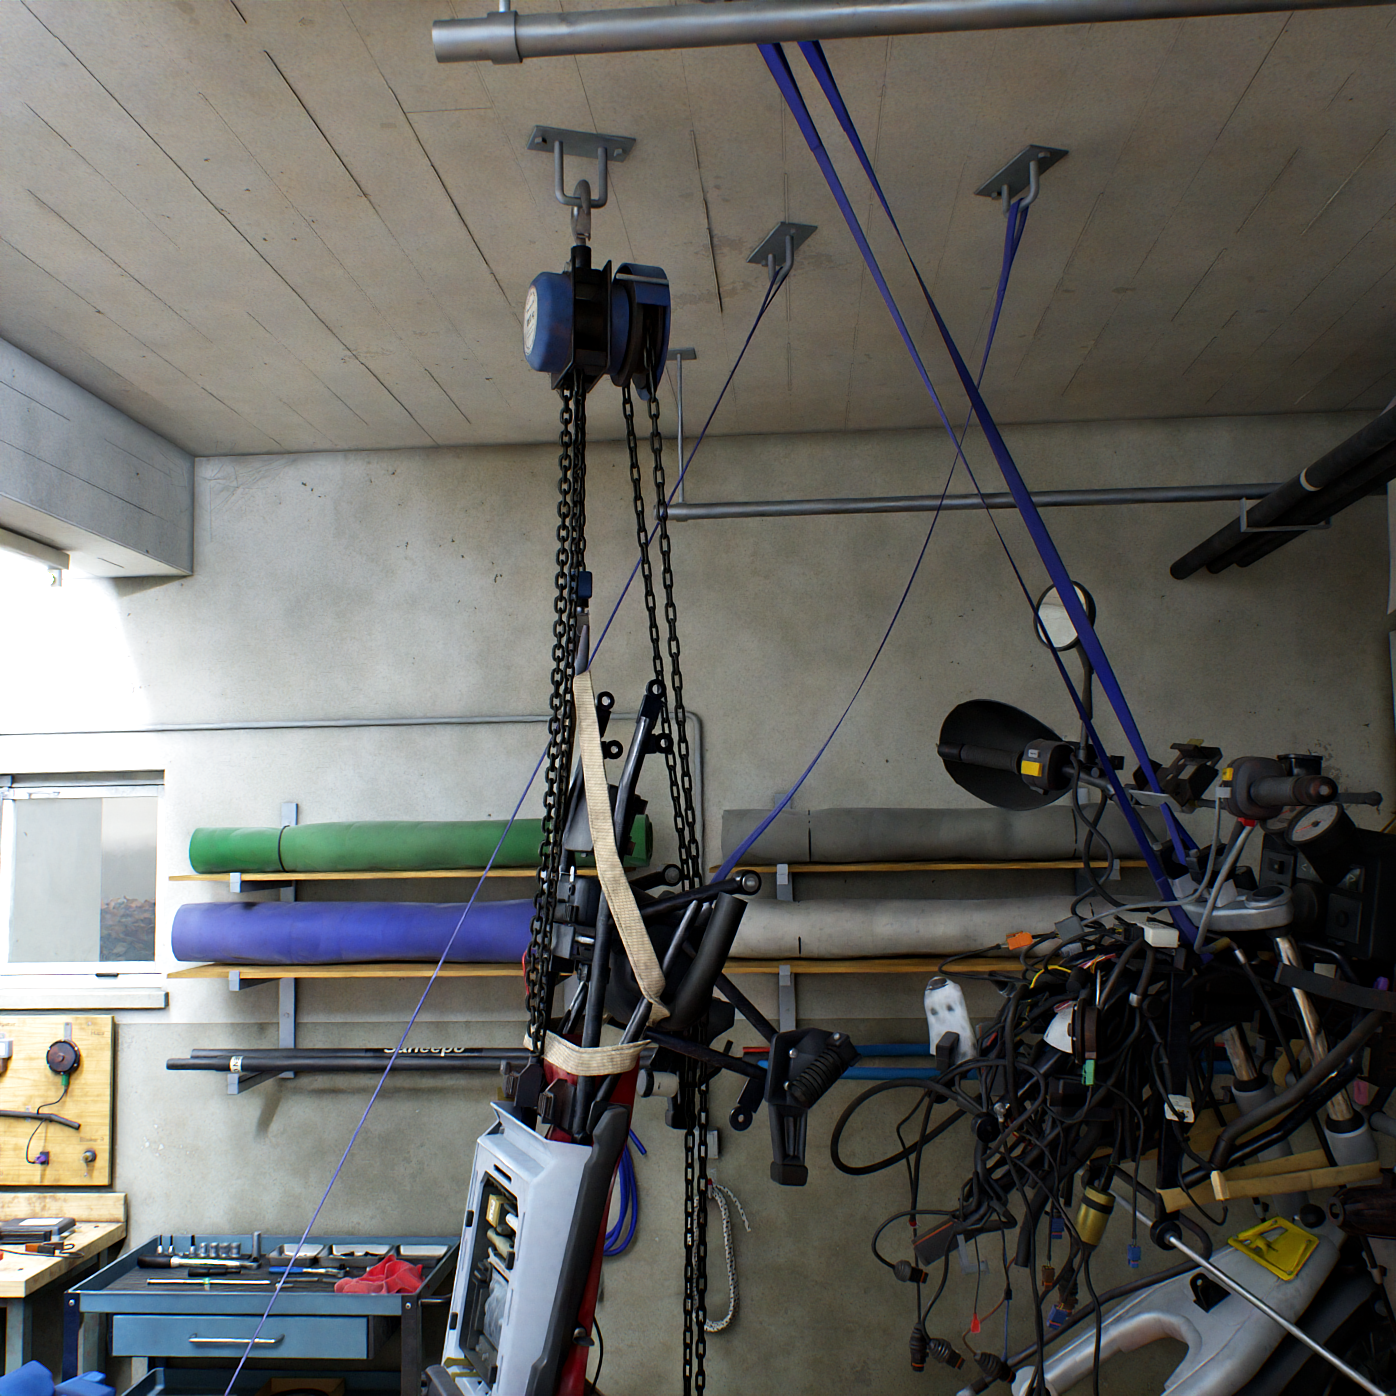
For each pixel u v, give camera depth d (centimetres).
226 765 371.8
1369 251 256.4
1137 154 217.9
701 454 369.0
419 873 329.5
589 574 203.4
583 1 175.3
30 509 300.2
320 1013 363.8
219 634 375.2
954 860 354.3
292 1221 359.6
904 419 356.3
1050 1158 192.2
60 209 230.1
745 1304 348.7
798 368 315.8
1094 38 185.4
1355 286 273.1
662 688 195.2
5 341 289.6
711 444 369.1
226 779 371.5
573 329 200.9
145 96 195.9
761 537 365.7
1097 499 293.3
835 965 323.5
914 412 350.5
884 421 357.8
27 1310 319.9
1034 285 269.6
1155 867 201.5
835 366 314.9
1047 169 221.3
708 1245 350.8
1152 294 275.4
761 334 294.0
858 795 357.7
